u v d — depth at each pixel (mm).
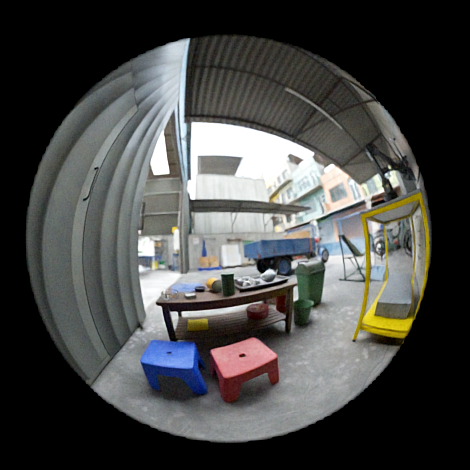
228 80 788
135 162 831
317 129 1531
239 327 739
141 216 6350
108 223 580
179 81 909
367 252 375
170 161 5995
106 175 476
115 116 290
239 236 7488
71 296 182
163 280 3189
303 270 1125
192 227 13065
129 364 291
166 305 544
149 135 939
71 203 226
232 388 228
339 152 1949
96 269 430
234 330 704
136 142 730
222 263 6286
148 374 225
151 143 1044
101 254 488
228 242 7288
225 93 1053
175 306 590
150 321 916
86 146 200
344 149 1756
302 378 248
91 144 231
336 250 4759
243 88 952
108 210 569
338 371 165
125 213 807
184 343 456
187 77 518
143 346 520
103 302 420
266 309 846
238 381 248
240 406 161
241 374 263
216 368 318
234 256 6246
